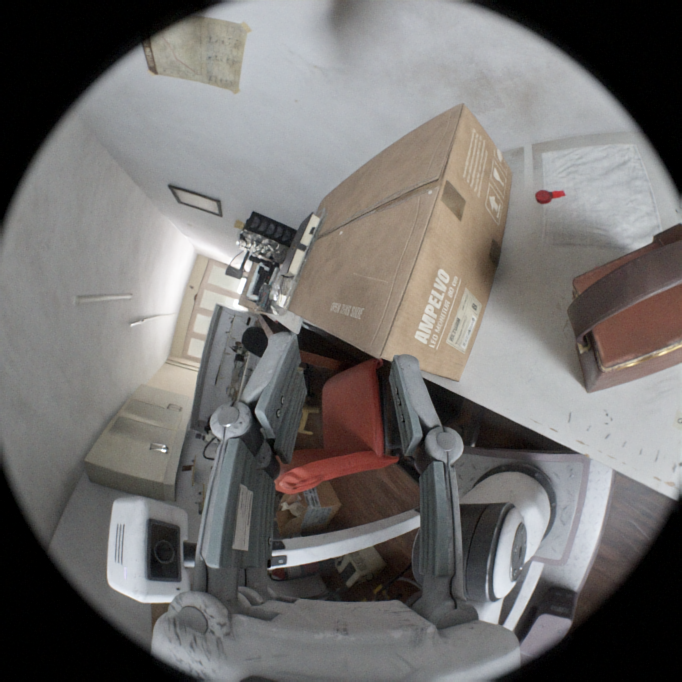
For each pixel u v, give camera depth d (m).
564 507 0.186
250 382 0.077
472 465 0.361
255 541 0.051
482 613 0.083
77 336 1.047
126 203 1.162
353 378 1.124
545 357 0.273
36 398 0.533
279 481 0.619
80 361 1.138
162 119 0.457
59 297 0.719
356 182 0.576
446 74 0.236
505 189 0.347
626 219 0.140
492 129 0.341
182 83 0.289
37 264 0.419
